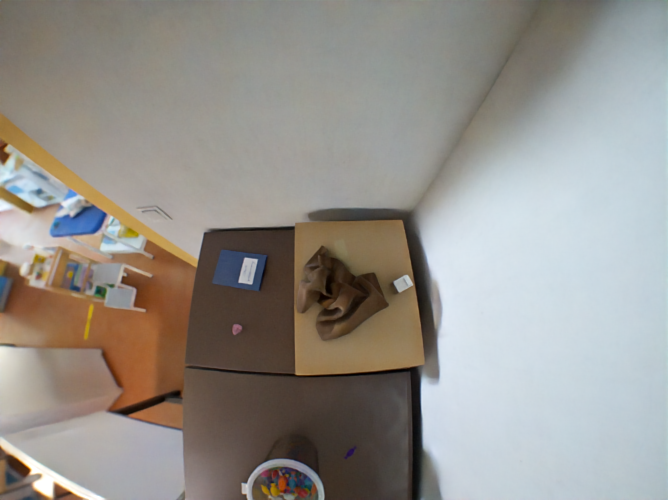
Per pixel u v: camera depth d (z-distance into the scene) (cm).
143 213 51.3
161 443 65.2
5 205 221.9
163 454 57.8
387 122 30.9
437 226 43.6
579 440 10.3
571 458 10.3
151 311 177.0
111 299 159.6
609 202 10.8
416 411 47.9
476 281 30.7
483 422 24.2
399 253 49.5
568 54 10.9
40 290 178.4
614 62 7.3
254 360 49.9
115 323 170.1
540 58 14.0
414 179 44.2
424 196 49.1
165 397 129.5
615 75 7.7
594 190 12.0
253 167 40.5
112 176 37.4
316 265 47.0
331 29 18.2
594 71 9.2
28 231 215.8
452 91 24.4
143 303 179.7
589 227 12.9
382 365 40.1
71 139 25.8
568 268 15.2
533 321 19.2
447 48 18.9
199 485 35.8
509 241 23.7
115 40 14.8
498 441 20.2
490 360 25.6
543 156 17.1
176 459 56.6
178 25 15.6
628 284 9.3
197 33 17.0
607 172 10.6
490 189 26.8
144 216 55.1
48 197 222.3
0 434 43.4
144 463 49.1
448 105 26.7
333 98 27.1
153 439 66.7
